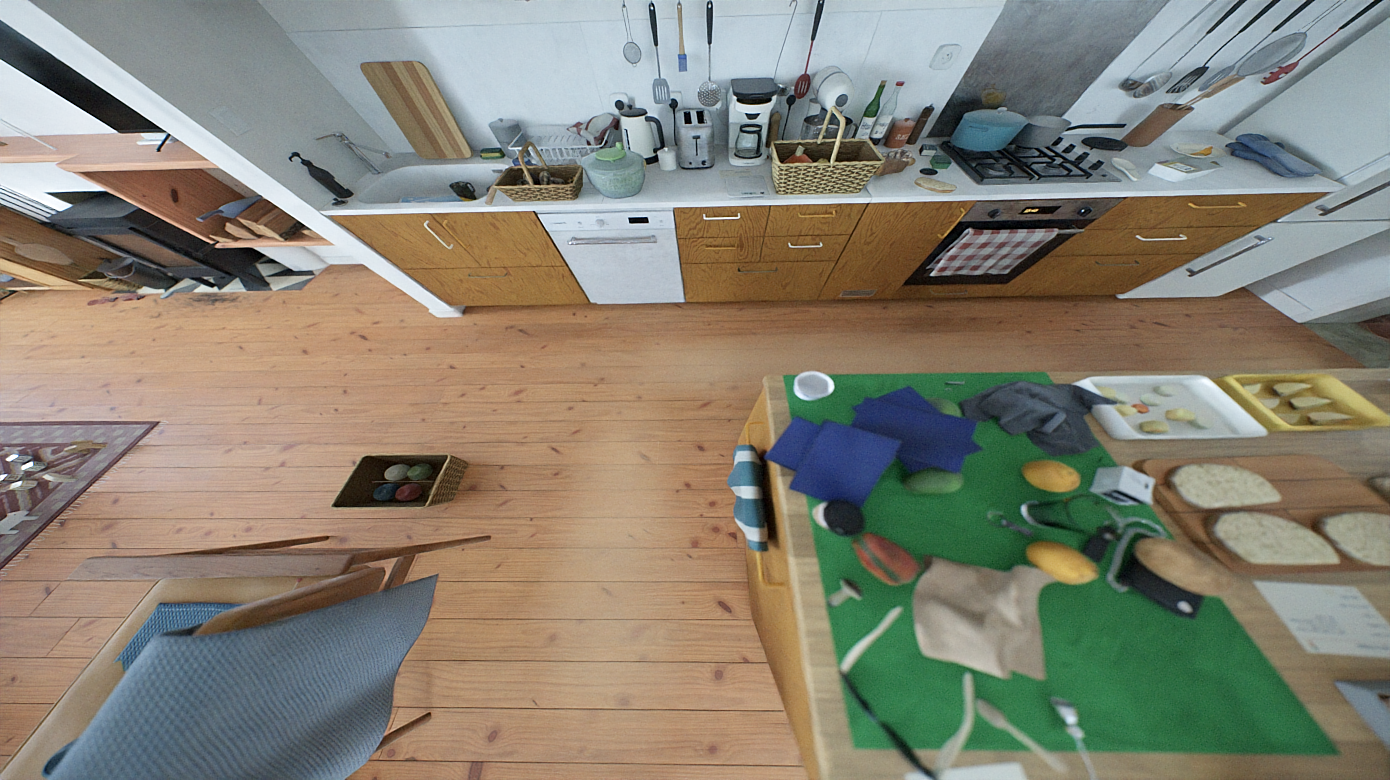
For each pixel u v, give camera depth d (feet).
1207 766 1.315
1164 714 1.400
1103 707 1.416
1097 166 4.414
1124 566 1.699
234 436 5.333
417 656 3.651
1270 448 2.069
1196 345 5.937
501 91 4.664
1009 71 4.482
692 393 5.601
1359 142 4.094
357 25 4.033
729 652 3.605
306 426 5.409
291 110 4.123
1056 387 2.330
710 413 5.364
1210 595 1.491
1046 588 1.669
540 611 3.864
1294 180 4.213
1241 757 1.327
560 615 3.836
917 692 1.458
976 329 6.296
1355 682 1.424
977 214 4.512
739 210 4.434
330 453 5.115
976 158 4.661
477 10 3.913
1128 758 1.333
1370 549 1.652
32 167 5.470
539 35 4.102
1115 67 4.430
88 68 2.917
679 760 3.149
